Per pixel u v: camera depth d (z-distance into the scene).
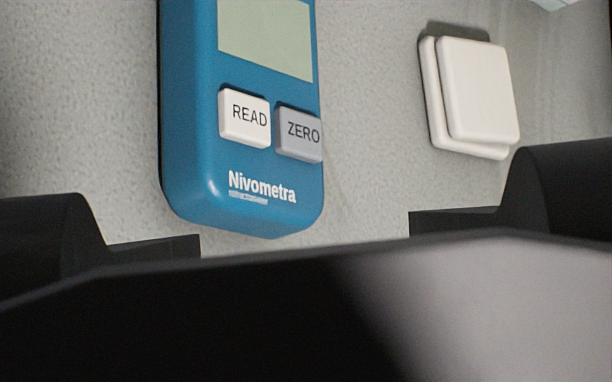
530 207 0.128
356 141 0.499
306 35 0.444
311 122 0.431
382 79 0.520
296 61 0.437
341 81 0.500
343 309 0.082
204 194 0.399
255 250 0.445
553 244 0.082
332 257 0.082
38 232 0.124
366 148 0.503
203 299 0.082
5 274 0.123
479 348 0.083
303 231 0.466
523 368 0.083
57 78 0.393
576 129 0.637
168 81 0.414
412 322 0.083
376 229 0.498
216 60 0.408
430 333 0.083
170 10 0.419
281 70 0.430
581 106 0.646
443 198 0.537
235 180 0.404
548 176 0.124
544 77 0.622
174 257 0.178
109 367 0.083
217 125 0.402
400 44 0.535
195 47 0.407
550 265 0.082
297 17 0.442
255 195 0.409
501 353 0.083
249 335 0.083
